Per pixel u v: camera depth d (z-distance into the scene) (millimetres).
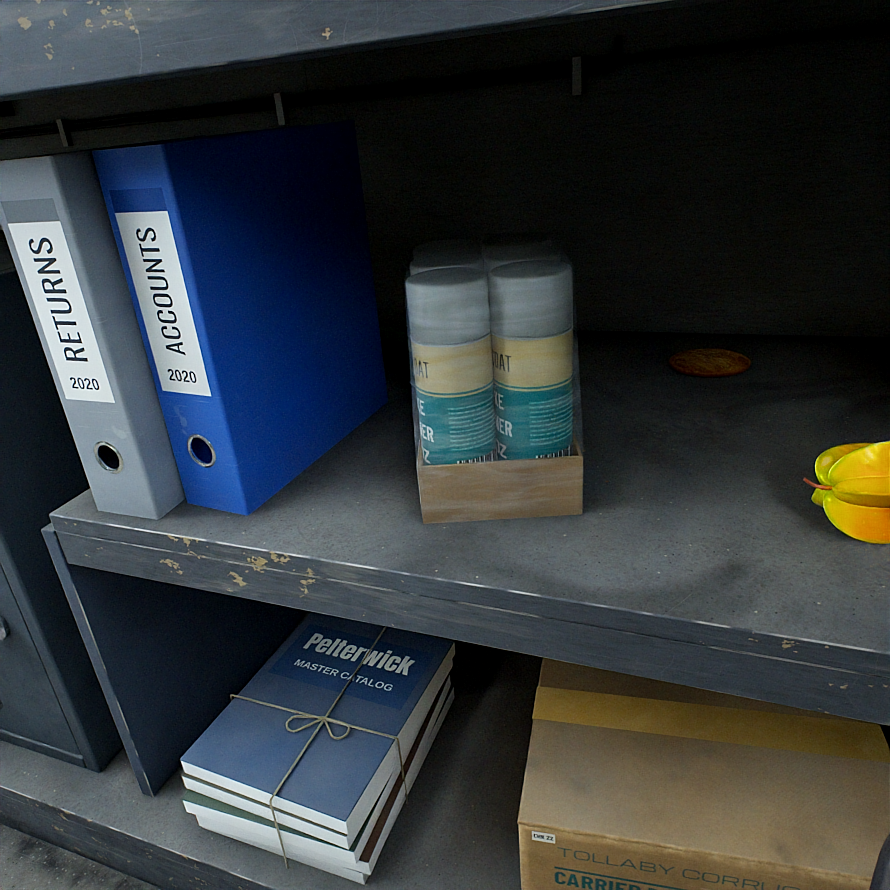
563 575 543
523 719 951
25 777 942
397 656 924
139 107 1201
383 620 599
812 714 742
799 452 680
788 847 618
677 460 689
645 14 879
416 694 862
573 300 1069
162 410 661
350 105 1066
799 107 863
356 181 773
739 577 521
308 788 757
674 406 802
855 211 888
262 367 665
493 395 602
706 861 625
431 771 891
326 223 732
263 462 682
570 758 720
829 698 473
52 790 919
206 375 614
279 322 680
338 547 607
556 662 843
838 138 862
